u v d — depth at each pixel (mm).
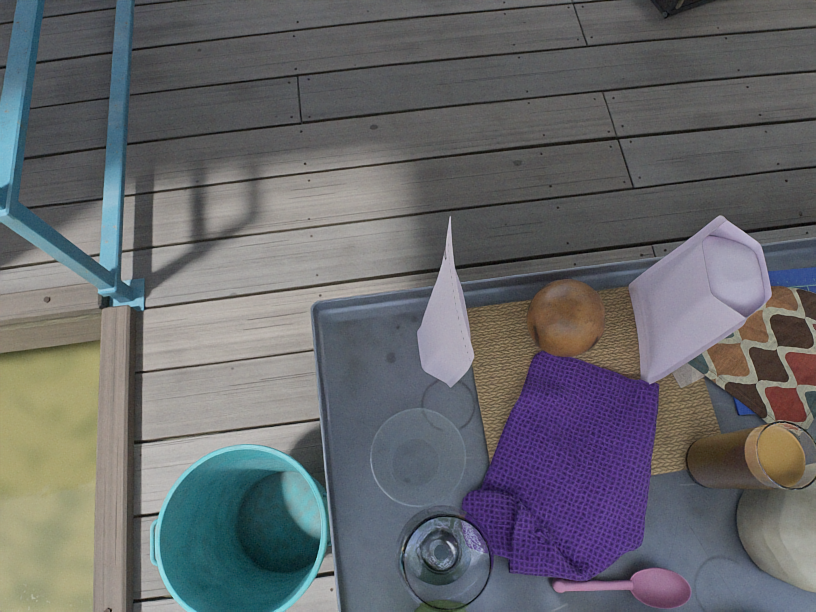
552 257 1570
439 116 1722
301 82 1764
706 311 466
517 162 1669
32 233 1100
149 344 1476
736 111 1741
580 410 616
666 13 1846
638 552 577
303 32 1835
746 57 1815
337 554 561
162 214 1605
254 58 1798
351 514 588
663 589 558
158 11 1868
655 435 613
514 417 614
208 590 1014
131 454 1359
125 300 1492
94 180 1644
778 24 1867
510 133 1703
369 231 1588
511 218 1604
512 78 1773
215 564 1124
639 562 573
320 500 975
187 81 1767
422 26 1845
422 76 1774
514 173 1656
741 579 567
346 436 615
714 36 1844
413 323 659
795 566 499
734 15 1877
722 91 1767
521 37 1831
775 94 1765
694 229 1597
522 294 672
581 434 606
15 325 1501
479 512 583
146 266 1550
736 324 451
